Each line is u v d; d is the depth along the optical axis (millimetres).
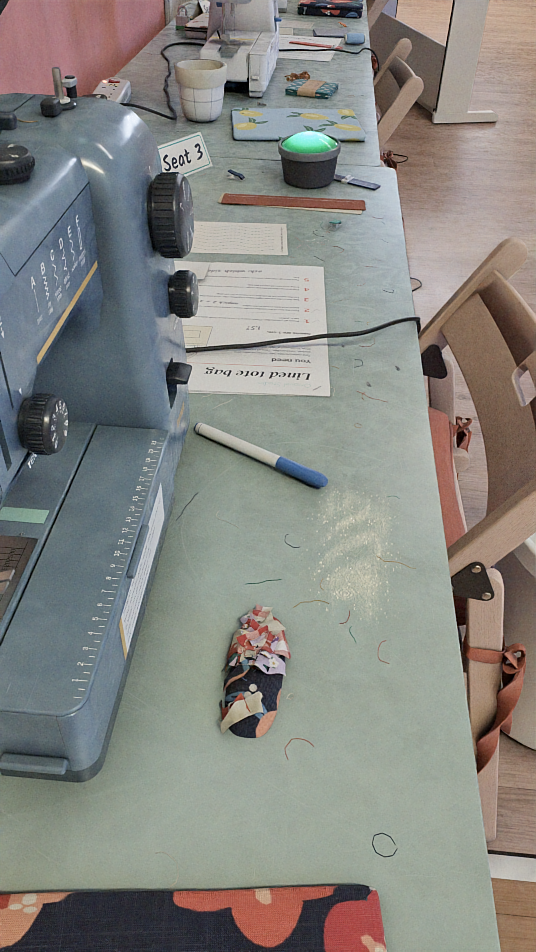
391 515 610
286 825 415
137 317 493
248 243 1013
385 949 362
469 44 3868
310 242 1024
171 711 467
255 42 1619
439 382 1091
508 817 1166
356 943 363
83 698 374
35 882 389
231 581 551
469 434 1179
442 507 902
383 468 656
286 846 406
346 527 598
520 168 3566
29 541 455
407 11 6896
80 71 1591
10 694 374
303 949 361
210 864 398
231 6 1543
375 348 813
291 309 873
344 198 1156
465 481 1784
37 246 362
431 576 561
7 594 422
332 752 449
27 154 375
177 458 609
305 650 506
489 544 715
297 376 763
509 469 776
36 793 425
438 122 4087
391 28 4532
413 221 3017
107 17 1747
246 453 656
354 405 729
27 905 370
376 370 779
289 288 913
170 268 550
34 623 408
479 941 374
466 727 465
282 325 843
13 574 428
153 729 457
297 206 1117
